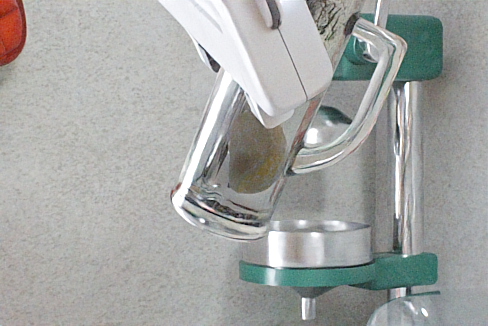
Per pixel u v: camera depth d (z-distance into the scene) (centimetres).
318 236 122.1
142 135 129.8
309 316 127.6
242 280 136.8
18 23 116.3
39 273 124.6
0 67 121.6
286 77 64.4
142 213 130.2
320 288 125.4
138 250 130.1
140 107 129.6
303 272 122.0
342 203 143.3
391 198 133.4
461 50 134.7
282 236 122.6
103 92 127.3
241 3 62.3
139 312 130.5
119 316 129.3
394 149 132.9
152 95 130.2
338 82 142.3
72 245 126.3
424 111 139.3
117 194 128.6
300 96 65.2
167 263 131.9
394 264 131.0
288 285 122.3
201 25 68.7
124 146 128.8
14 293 123.3
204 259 134.2
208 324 134.8
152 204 130.7
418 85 132.5
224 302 135.7
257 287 137.8
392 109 132.9
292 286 125.1
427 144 139.1
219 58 69.0
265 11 61.8
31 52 123.2
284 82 64.5
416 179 132.8
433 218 138.7
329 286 125.5
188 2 68.7
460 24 134.7
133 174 129.5
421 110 133.0
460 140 135.2
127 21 128.4
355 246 123.7
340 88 142.5
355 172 144.1
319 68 64.9
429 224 139.2
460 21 134.7
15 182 122.9
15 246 123.1
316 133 122.7
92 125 126.9
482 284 133.4
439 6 137.0
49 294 125.2
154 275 131.2
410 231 132.8
